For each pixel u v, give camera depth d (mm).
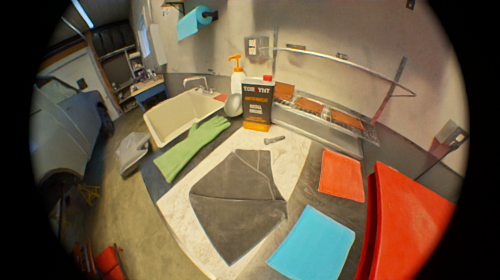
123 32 1271
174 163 318
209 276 107
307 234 167
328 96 397
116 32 1113
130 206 749
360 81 278
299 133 425
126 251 367
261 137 410
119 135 1730
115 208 656
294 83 463
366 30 166
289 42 363
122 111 2580
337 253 116
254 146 377
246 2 322
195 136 406
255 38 379
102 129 1379
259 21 364
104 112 1558
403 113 195
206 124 441
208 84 852
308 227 178
